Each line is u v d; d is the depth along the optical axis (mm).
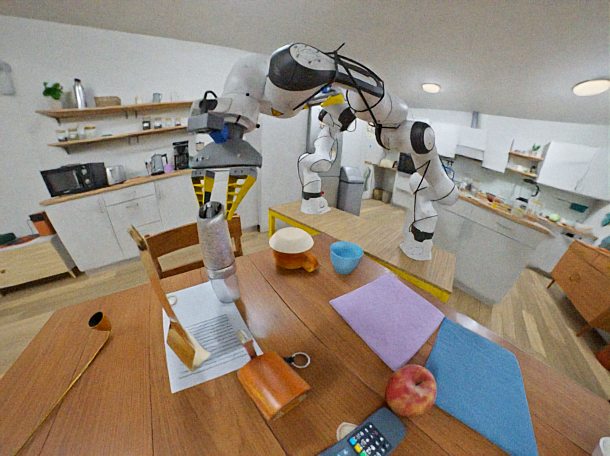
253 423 138
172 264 1494
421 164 538
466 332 247
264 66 239
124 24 579
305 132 1993
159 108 1230
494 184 2204
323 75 206
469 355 203
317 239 619
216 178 1693
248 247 1944
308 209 1176
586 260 692
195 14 722
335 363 236
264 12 840
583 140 872
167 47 942
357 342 274
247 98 235
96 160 993
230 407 152
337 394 186
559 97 742
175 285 348
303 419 151
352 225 1055
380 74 1950
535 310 918
